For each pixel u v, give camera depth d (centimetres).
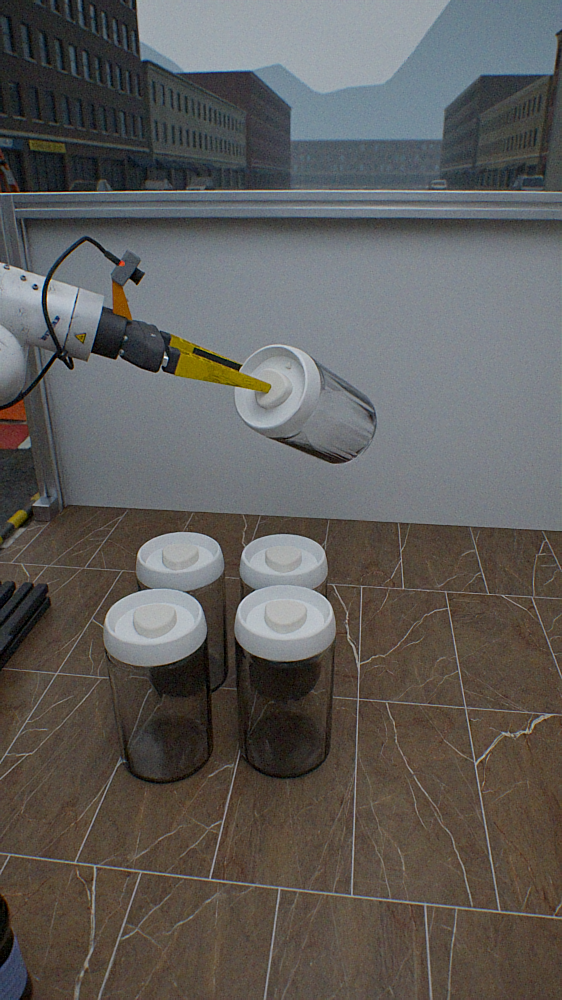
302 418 78.6
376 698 89.2
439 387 122.2
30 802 74.2
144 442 134.3
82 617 106.0
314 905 63.4
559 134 282.1
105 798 74.7
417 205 106.9
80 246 119.3
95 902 63.7
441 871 66.5
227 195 109.0
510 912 62.6
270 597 77.5
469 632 102.1
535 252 110.5
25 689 90.9
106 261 119.9
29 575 117.3
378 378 122.9
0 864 67.2
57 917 62.3
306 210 108.5
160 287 120.7
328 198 107.3
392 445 128.0
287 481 134.0
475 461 127.3
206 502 138.4
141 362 71.5
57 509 138.2
